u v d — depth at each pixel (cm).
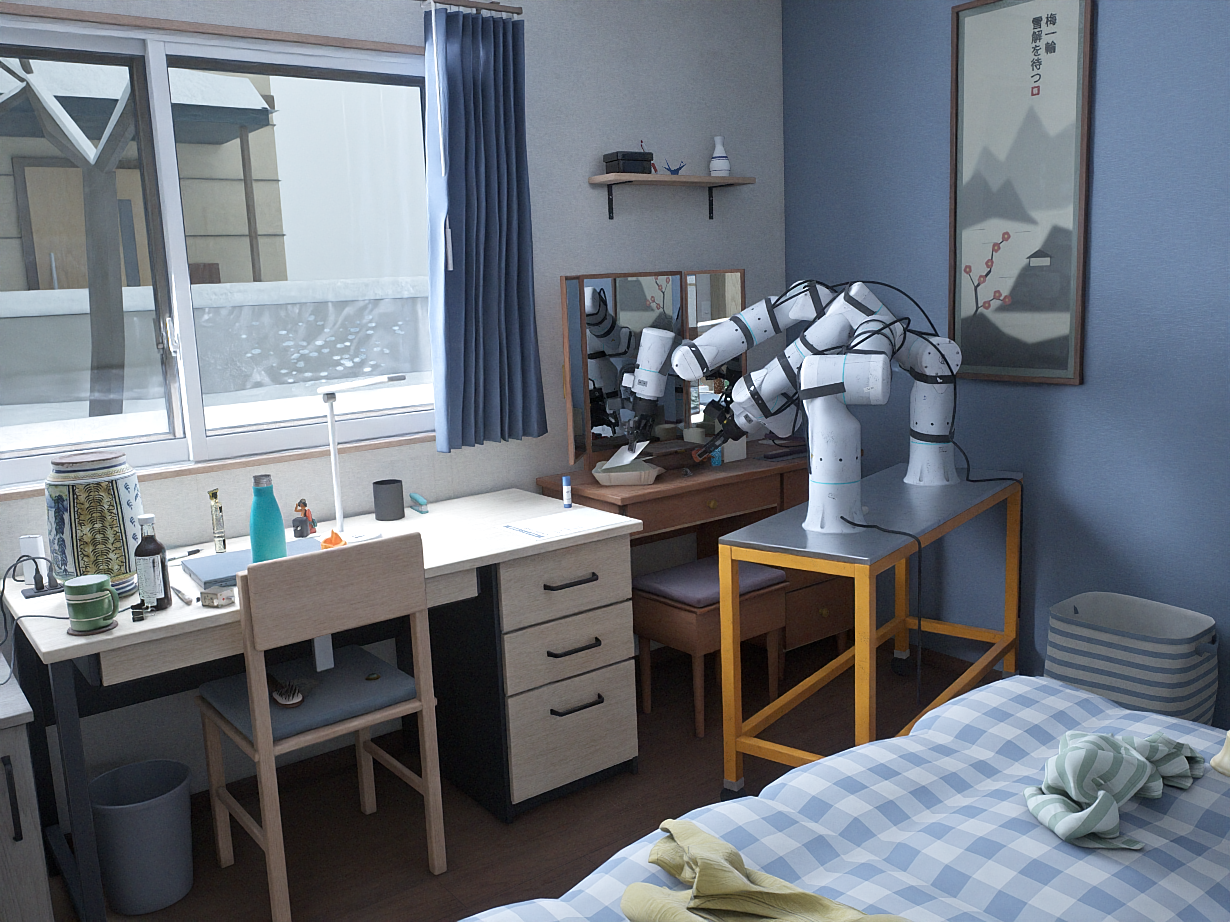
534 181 316.7
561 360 329.7
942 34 320.7
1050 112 295.4
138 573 209.9
